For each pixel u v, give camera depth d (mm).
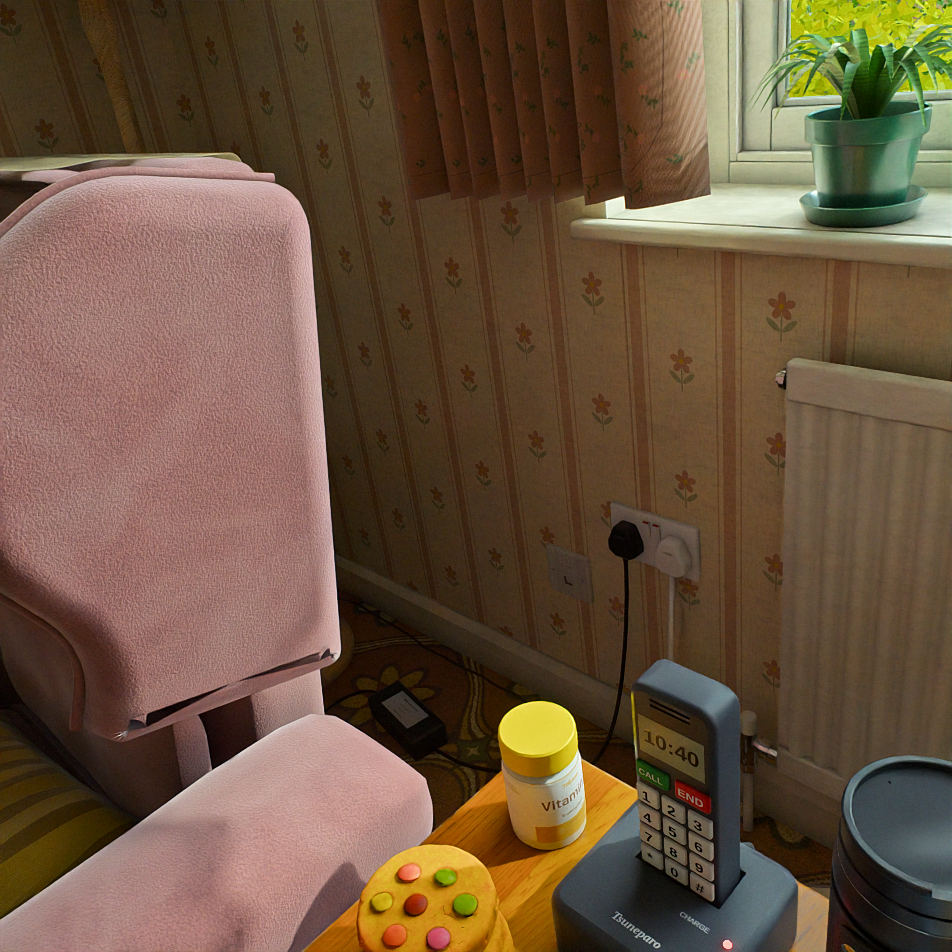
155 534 559
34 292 480
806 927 522
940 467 875
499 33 991
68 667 822
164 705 600
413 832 674
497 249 1257
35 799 765
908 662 995
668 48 866
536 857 590
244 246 537
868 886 380
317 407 607
